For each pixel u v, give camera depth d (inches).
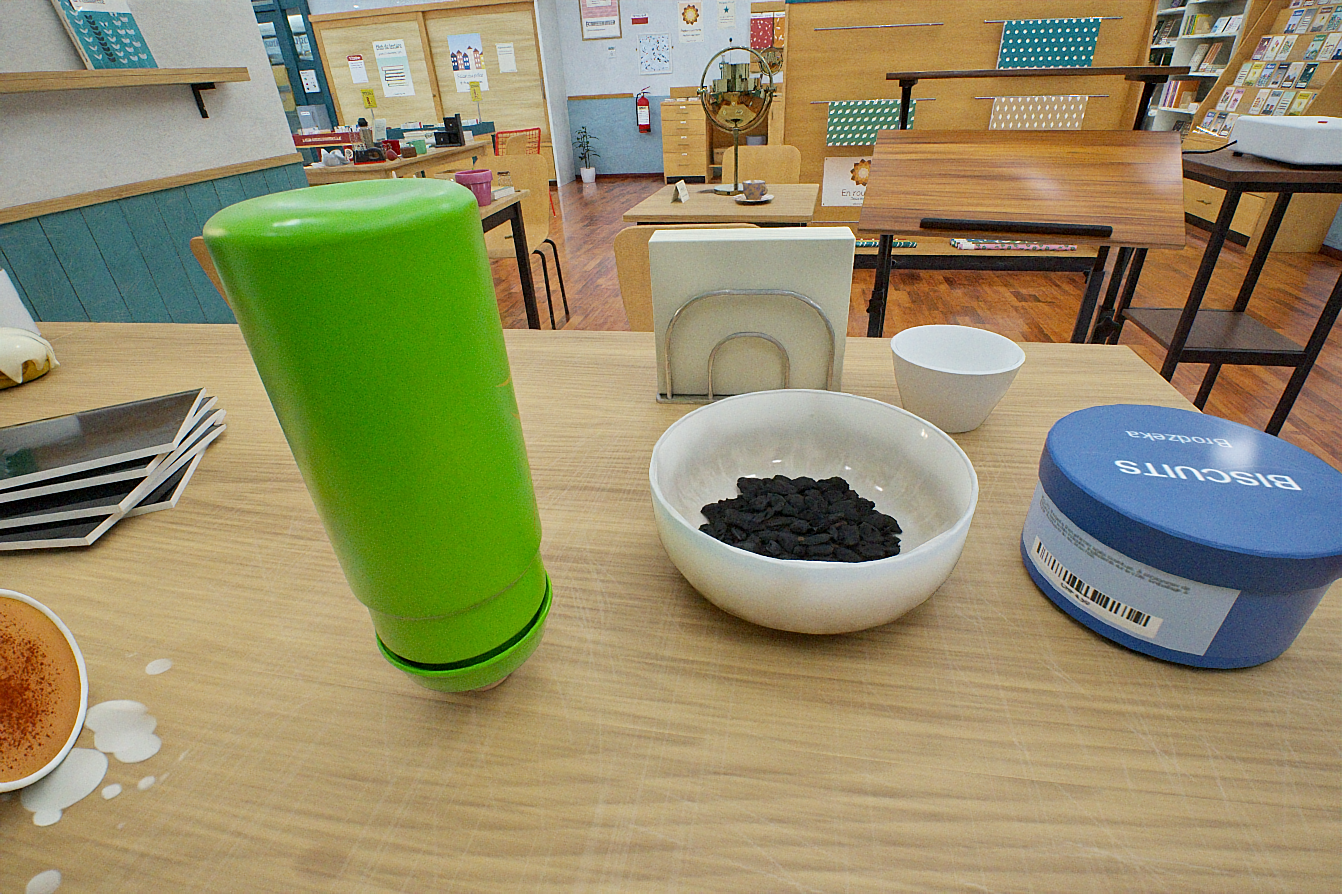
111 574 13.72
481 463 7.76
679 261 17.67
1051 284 141.99
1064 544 11.12
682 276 17.89
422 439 7.10
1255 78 168.98
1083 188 47.82
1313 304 125.01
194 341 27.06
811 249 17.10
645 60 290.90
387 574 7.92
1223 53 196.90
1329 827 8.03
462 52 284.93
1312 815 8.19
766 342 18.65
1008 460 16.11
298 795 9.18
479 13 275.03
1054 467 11.17
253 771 9.53
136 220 73.28
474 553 8.15
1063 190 48.20
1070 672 10.45
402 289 6.32
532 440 18.12
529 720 10.17
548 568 13.34
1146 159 47.46
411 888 8.03
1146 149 47.83
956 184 51.01
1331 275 141.10
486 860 8.31
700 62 287.65
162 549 14.43
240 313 6.39
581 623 11.95
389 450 7.00
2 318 25.18
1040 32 131.40
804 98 148.50
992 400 16.48
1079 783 8.81
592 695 10.54
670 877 8.04
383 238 6.02
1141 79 51.97
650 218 83.28
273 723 10.27
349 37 288.07
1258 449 11.14
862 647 11.15
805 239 16.99
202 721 10.34
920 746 9.46
